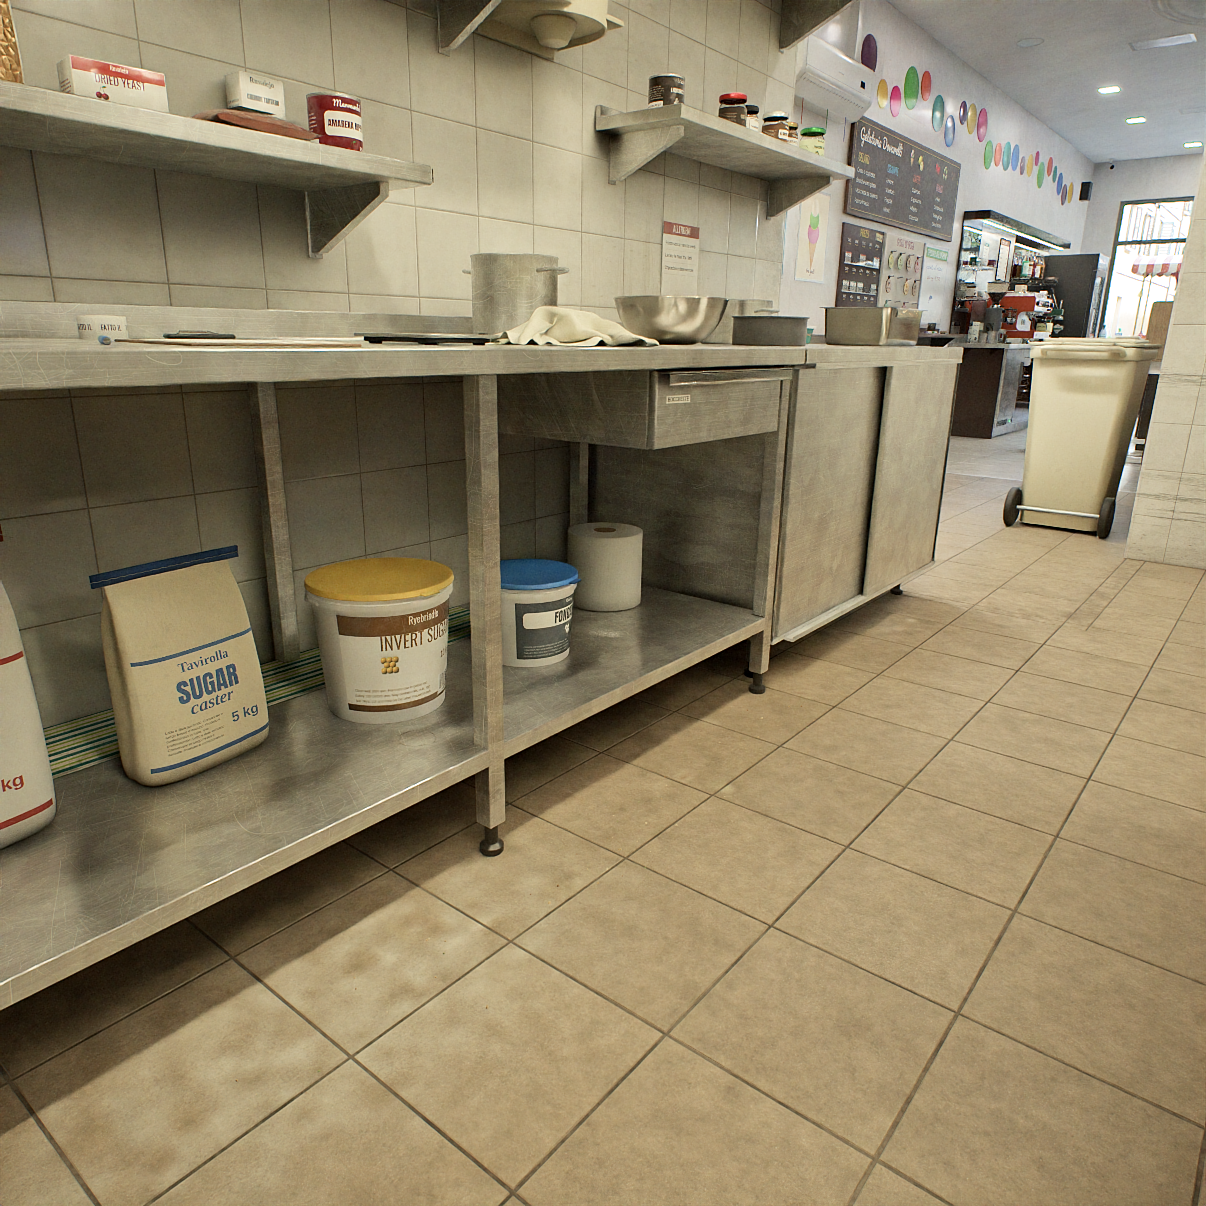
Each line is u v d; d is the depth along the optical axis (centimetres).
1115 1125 107.0
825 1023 122.2
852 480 256.4
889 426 262.8
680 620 224.0
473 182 214.2
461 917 143.1
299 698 172.7
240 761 147.2
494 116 215.3
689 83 272.0
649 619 224.4
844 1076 113.5
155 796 135.8
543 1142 103.5
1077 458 428.5
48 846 122.3
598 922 142.5
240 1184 97.8
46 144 137.4
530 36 217.2
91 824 127.8
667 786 185.8
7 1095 108.6
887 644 274.6
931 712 225.0
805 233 597.3
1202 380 358.5
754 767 194.7
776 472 216.3
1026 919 144.9
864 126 628.5
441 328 211.8
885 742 207.8
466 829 168.5
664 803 179.1
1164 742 210.2
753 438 225.2
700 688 237.8
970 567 369.7
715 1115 107.5
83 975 128.9
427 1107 107.9
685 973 131.4
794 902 148.6
